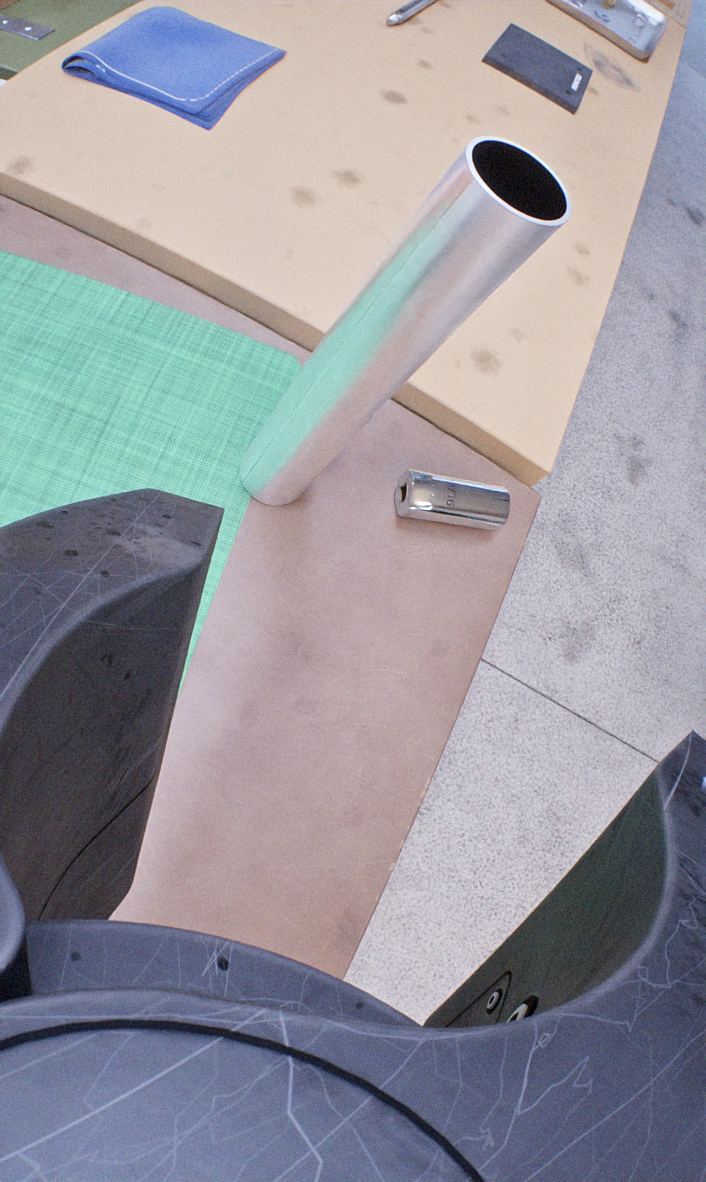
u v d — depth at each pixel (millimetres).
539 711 1487
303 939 359
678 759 86
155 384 409
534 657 1515
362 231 498
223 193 466
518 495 478
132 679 81
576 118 662
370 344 269
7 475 366
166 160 459
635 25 851
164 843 350
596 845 86
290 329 473
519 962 89
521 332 522
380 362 276
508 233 201
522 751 1450
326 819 381
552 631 1548
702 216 2320
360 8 604
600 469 1721
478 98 609
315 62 547
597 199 618
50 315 397
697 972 50
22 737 55
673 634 1671
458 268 220
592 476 1705
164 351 416
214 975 52
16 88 434
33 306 394
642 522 1726
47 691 60
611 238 604
